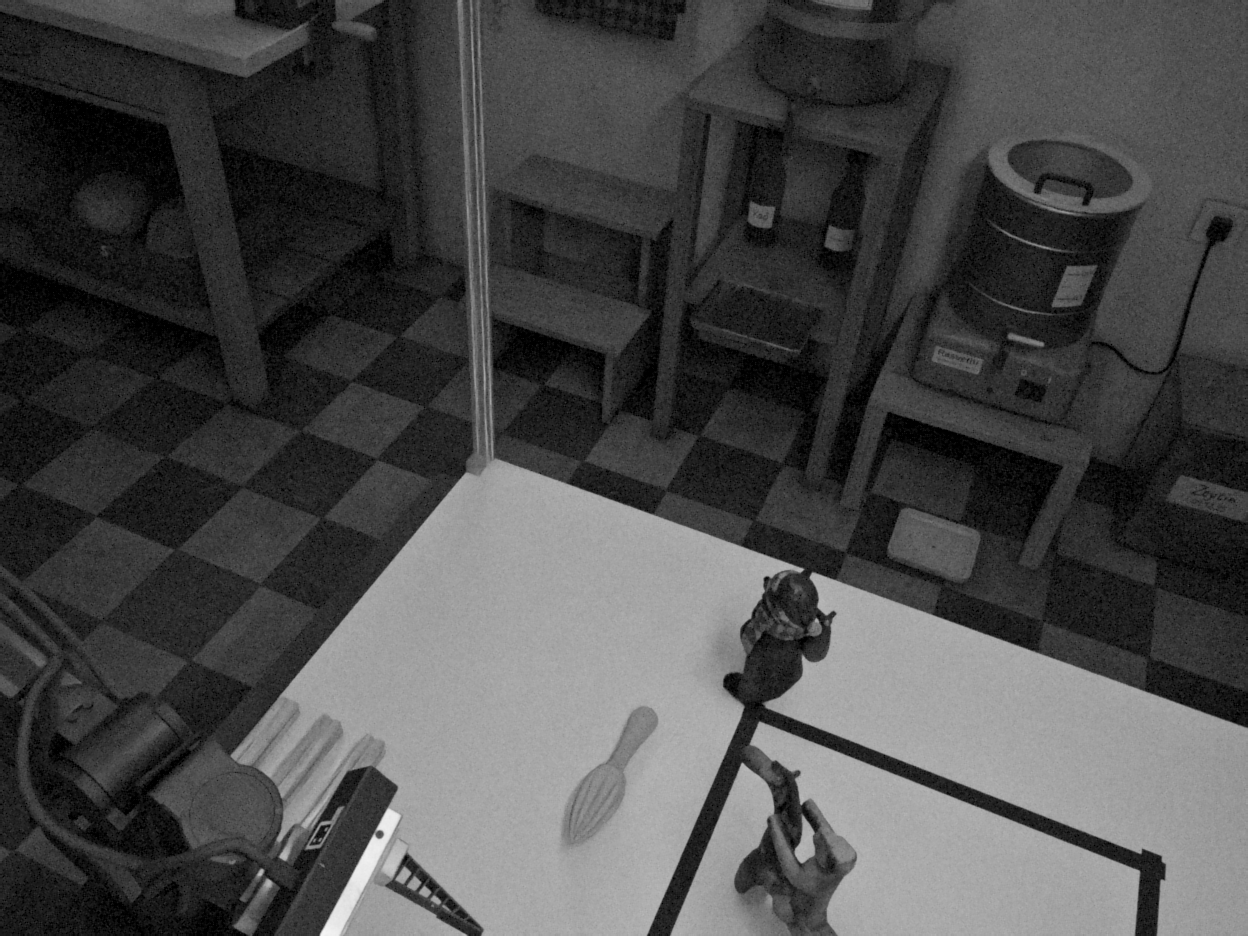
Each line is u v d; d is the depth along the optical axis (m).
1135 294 2.203
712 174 2.431
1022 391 2.012
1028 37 1.990
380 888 0.915
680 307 2.194
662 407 2.383
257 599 2.038
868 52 1.850
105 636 1.956
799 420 2.519
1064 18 1.946
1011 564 2.219
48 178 2.605
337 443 2.368
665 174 2.481
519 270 2.571
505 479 1.288
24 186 2.557
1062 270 1.884
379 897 0.909
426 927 0.893
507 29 2.418
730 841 0.965
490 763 1.008
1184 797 1.025
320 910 0.633
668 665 1.103
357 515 2.213
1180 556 2.234
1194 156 1.998
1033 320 1.959
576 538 1.225
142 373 2.506
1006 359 1.953
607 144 2.495
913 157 2.166
